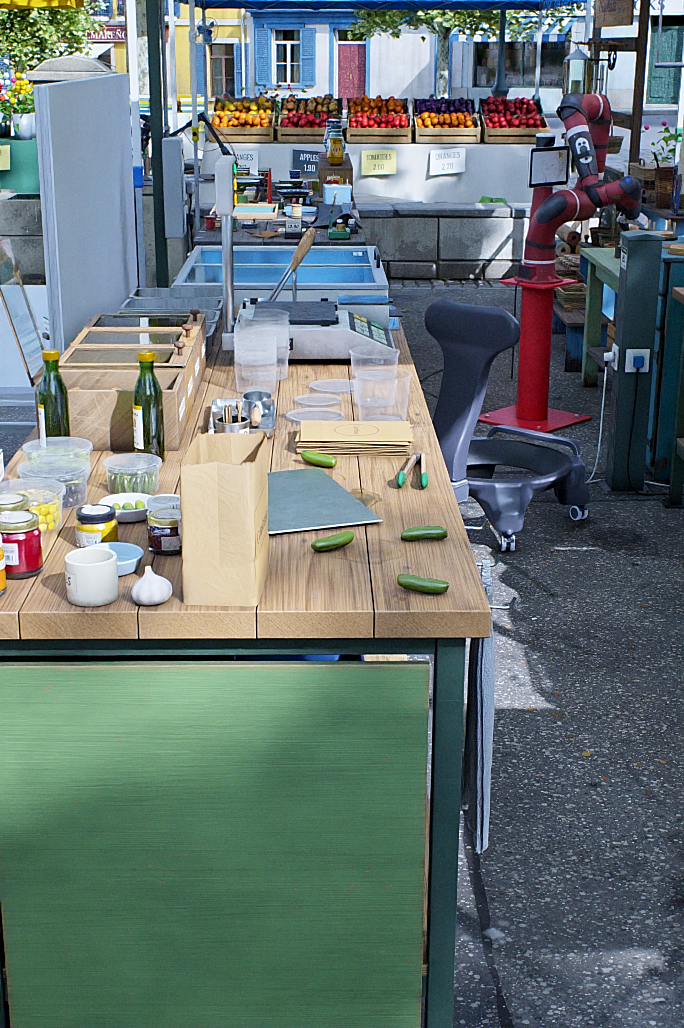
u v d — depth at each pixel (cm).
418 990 209.2
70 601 190.3
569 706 355.2
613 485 525.2
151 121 477.5
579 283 766.7
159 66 472.0
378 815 199.8
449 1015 212.6
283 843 201.0
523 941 262.1
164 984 208.1
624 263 503.4
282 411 291.1
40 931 204.9
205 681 192.8
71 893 203.0
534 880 281.2
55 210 352.5
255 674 192.6
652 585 435.3
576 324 709.1
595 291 673.4
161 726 194.9
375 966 207.8
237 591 189.6
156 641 193.1
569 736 339.6
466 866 285.9
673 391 528.6
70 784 197.5
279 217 671.7
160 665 192.1
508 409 640.6
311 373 325.0
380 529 220.2
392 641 193.7
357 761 197.1
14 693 192.9
